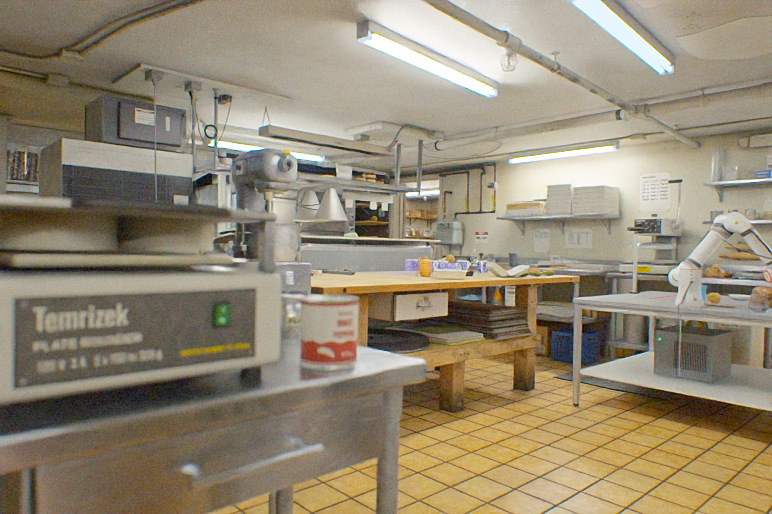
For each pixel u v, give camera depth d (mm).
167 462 704
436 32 2653
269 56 3032
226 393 764
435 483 2446
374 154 4860
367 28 2521
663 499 2331
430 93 3693
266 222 837
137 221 808
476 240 6738
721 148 4682
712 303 3530
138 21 2550
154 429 680
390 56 2996
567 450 2883
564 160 5875
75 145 3090
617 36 2455
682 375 3596
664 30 2578
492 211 6399
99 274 686
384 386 944
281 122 4640
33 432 596
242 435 776
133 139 3305
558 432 3166
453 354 3432
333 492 2337
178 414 700
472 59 3019
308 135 4253
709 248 3310
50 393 643
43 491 611
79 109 4320
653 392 4095
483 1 2313
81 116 4558
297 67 3210
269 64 3166
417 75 3316
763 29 2538
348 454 909
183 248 827
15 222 709
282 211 6953
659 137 4955
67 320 649
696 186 4923
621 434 3153
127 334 696
